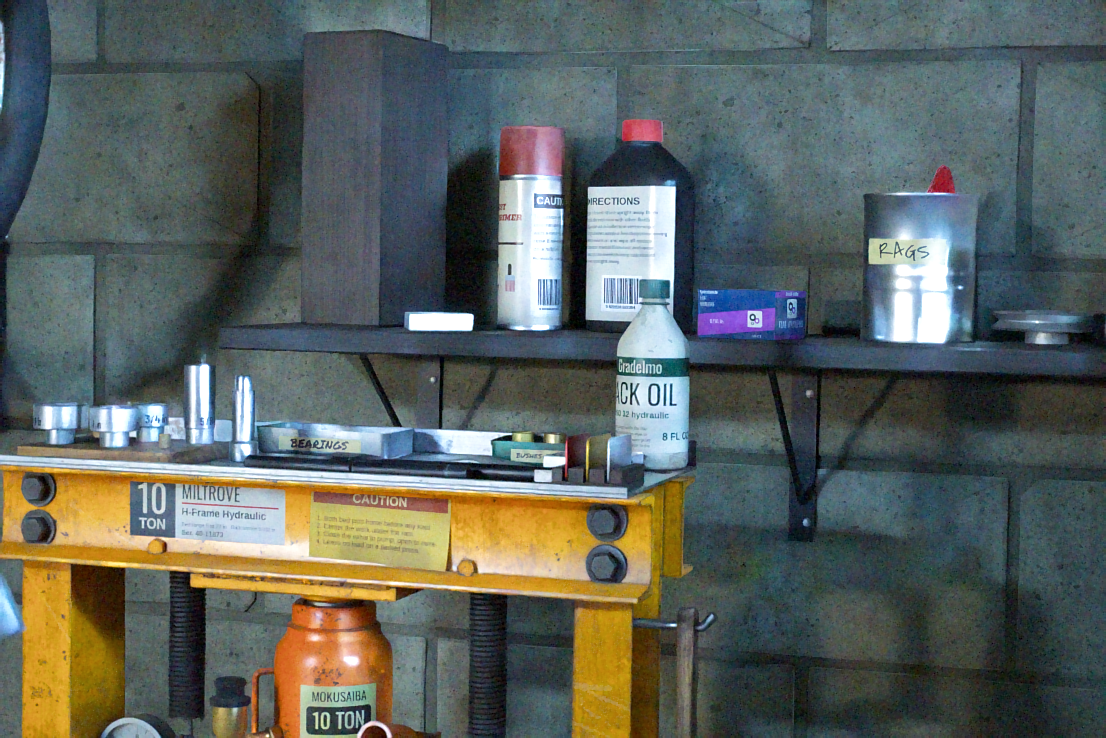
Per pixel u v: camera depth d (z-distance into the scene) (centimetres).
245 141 212.7
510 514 144.1
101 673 161.3
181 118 214.9
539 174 189.2
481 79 204.2
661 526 149.7
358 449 159.1
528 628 205.4
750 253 196.9
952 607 191.9
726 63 196.7
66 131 219.3
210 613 217.2
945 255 174.4
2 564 224.5
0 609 78.2
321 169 191.3
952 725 192.5
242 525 150.8
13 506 156.9
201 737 217.8
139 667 219.7
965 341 176.1
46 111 183.0
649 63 199.1
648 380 152.6
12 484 156.8
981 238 189.4
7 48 181.8
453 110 205.3
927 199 173.9
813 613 196.1
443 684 208.6
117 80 217.0
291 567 147.9
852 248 193.3
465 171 205.2
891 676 194.2
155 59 215.7
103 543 154.5
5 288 222.6
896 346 167.5
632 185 185.0
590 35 200.3
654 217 183.8
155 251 217.2
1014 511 190.1
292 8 210.3
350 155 189.9
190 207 215.0
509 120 203.5
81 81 218.4
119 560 150.6
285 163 211.3
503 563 144.4
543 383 203.7
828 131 193.5
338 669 149.7
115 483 154.0
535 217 189.4
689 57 197.8
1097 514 187.3
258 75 212.4
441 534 145.7
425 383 207.1
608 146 200.4
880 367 167.9
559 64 202.0
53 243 221.1
